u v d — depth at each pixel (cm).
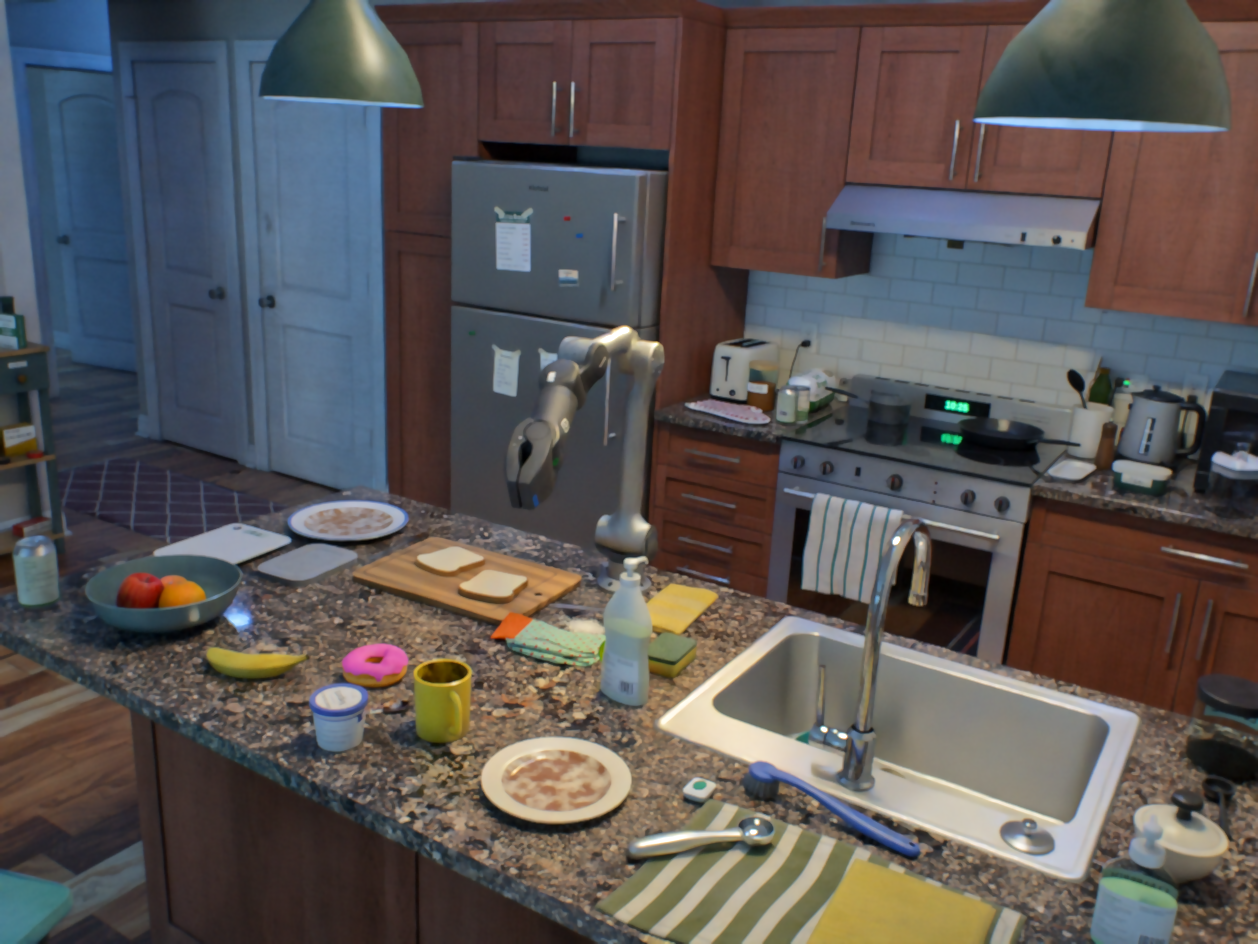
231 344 565.6
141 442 614.0
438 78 381.0
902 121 326.0
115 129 734.0
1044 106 102.8
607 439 348.8
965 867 132.6
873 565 319.7
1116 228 300.3
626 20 335.8
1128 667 297.5
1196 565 281.8
